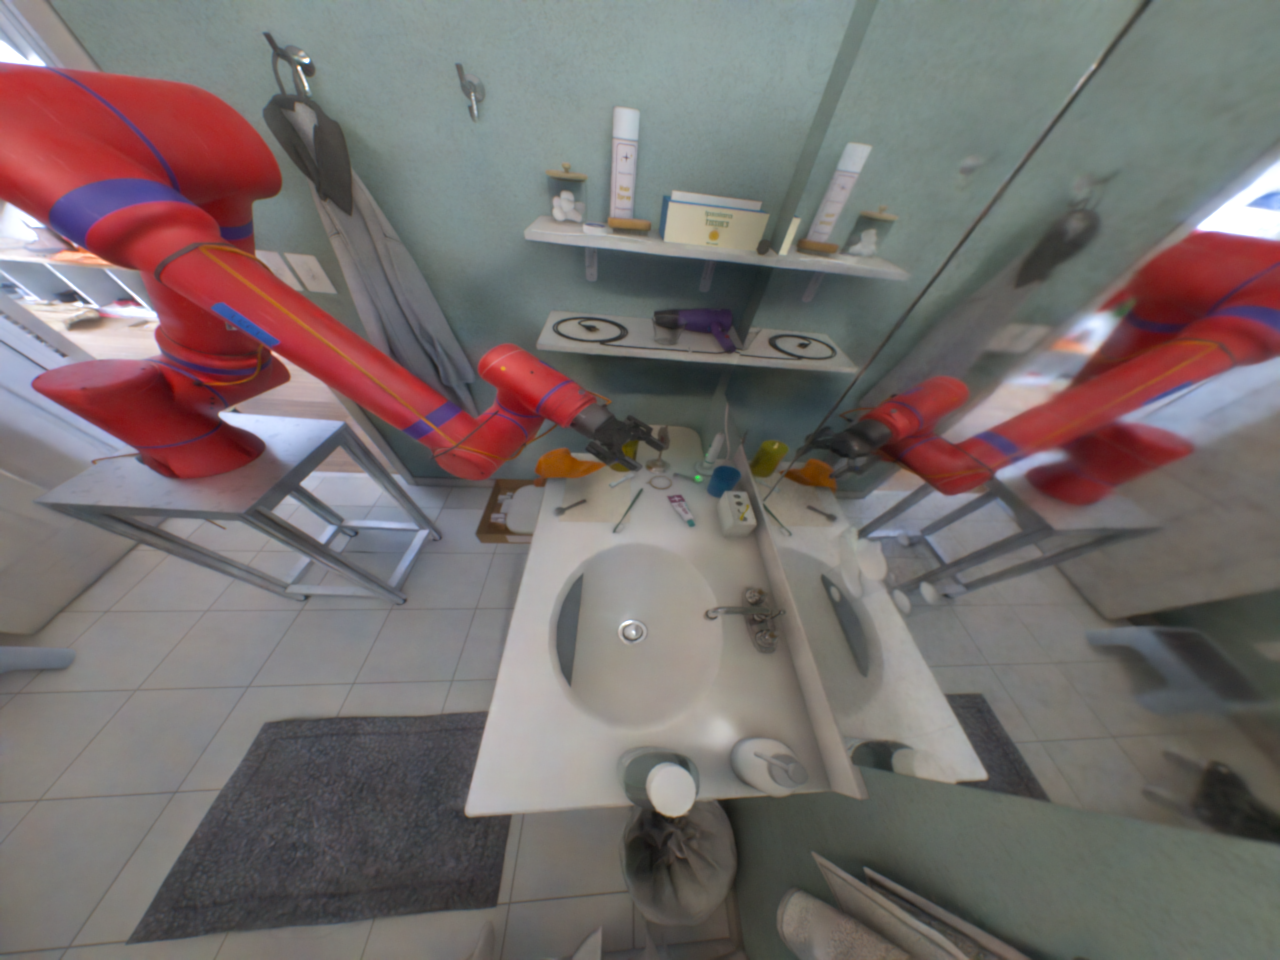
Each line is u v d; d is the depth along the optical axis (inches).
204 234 16.97
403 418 22.43
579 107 29.94
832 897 22.77
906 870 17.59
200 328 26.76
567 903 37.63
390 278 37.58
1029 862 12.69
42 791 39.35
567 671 26.60
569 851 40.33
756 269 41.48
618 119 28.77
